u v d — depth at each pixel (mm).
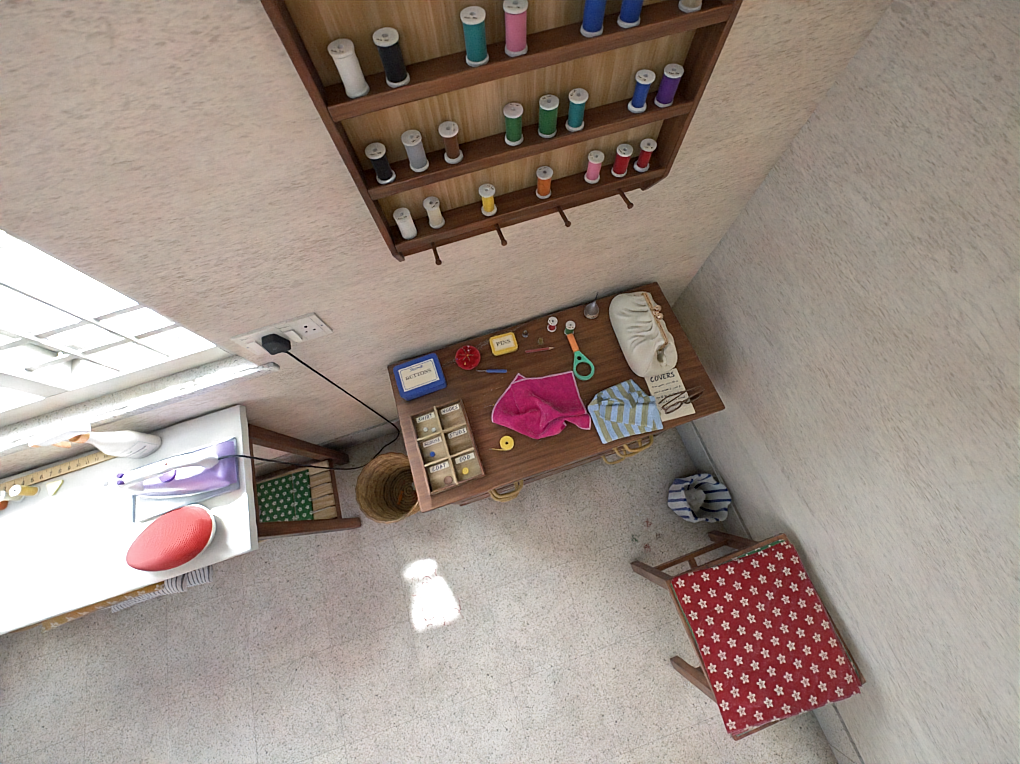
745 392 1218
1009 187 528
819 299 867
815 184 793
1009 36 485
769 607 1094
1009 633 698
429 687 1450
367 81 443
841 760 1302
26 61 353
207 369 945
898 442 792
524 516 1646
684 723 1383
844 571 1046
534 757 1367
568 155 649
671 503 1578
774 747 1349
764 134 766
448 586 1565
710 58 514
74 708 1468
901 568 874
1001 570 680
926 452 745
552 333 1141
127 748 1419
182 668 1501
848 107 689
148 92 404
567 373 1094
